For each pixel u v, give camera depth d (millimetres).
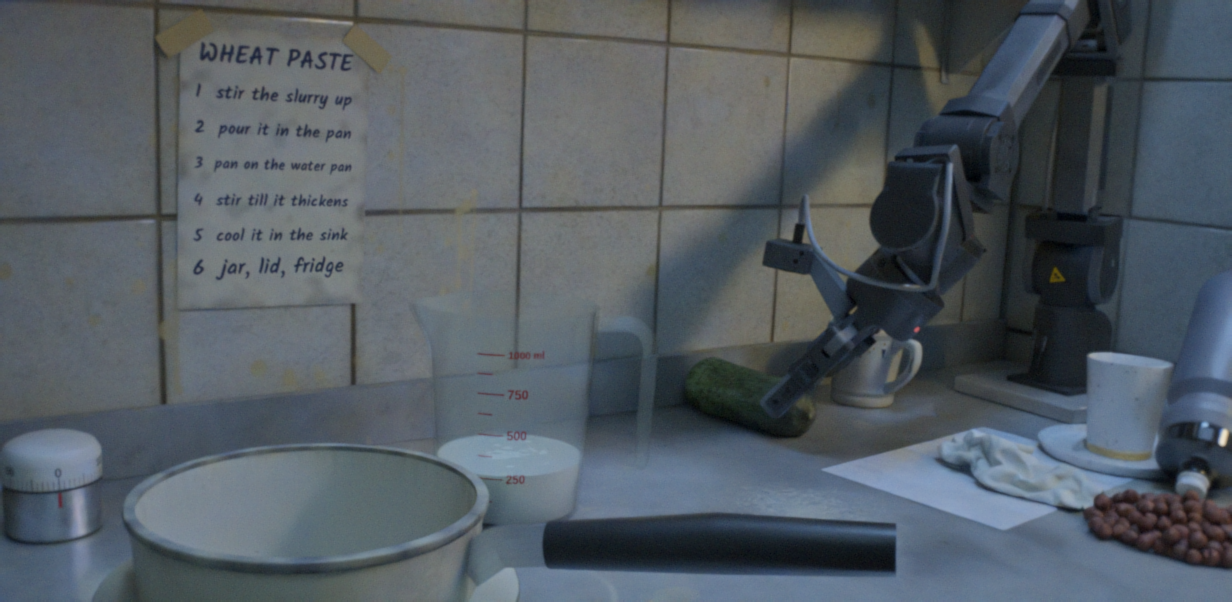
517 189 987
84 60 773
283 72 853
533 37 970
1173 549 742
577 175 1018
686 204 1093
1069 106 1127
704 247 1115
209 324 855
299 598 426
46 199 774
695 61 1071
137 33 790
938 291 925
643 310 1085
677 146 1076
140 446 826
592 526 461
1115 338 1270
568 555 460
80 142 781
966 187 889
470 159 956
